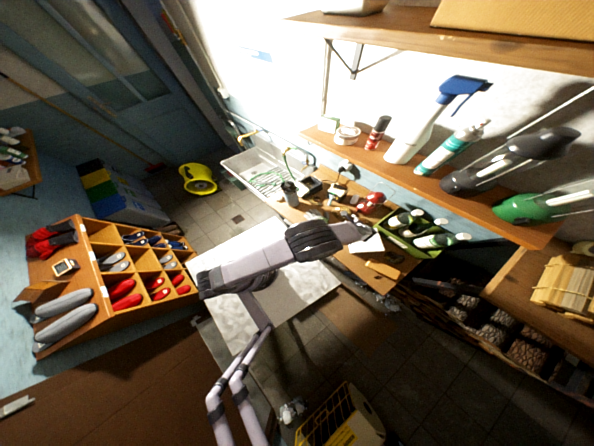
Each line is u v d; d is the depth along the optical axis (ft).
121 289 2.747
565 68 0.573
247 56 2.406
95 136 5.559
